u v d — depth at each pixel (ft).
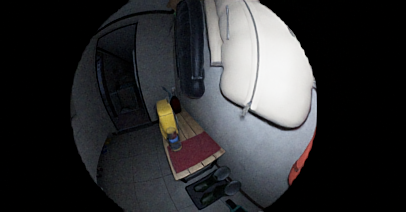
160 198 0.961
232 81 0.581
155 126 4.210
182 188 1.402
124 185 0.860
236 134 1.168
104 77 3.105
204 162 1.150
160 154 2.550
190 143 1.536
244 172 0.992
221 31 0.469
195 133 1.884
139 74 2.880
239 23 0.246
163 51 2.970
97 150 1.033
